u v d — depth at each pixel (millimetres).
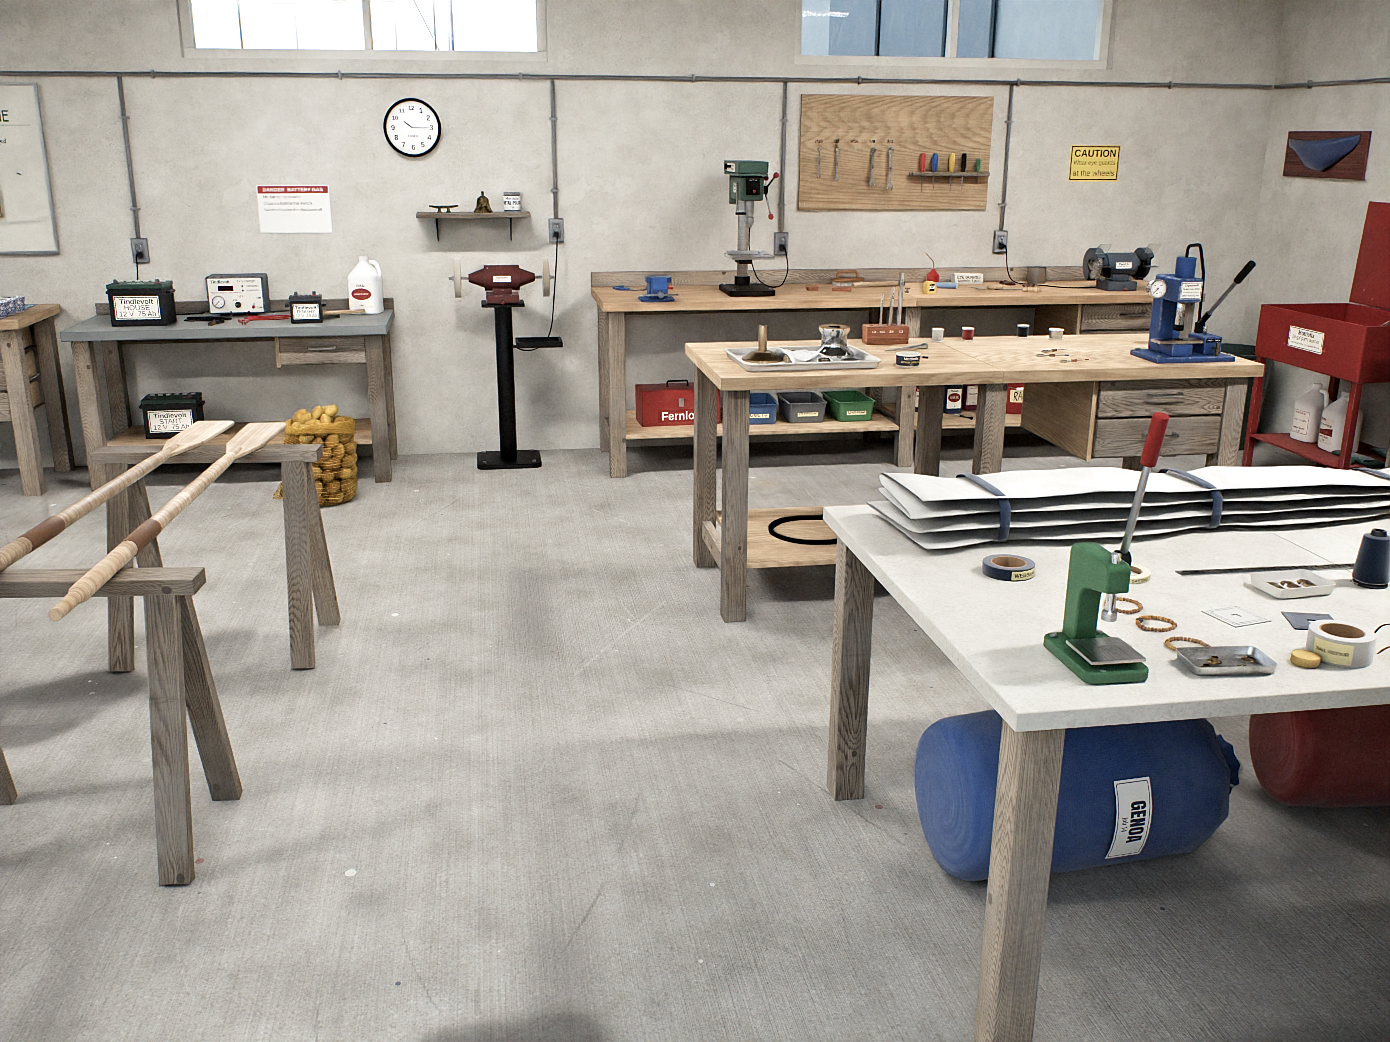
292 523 4038
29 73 5992
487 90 6367
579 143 6515
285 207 6372
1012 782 2114
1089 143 6945
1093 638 2209
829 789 3317
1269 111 7055
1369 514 3025
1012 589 2565
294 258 6459
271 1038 2400
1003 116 6825
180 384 6554
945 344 4877
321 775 3398
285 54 6222
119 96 6089
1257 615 2421
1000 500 2801
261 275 6312
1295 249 6900
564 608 4616
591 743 3586
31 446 5968
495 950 2667
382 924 2754
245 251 6411
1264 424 7252
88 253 6294
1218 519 2920
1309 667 2180
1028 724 2020
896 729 3677
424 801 3267
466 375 6779
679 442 7081
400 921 2765
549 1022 2449
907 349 4724
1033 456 6862
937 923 2764
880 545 2841
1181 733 2875
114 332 5838
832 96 6629
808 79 6581
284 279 6482
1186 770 2832
